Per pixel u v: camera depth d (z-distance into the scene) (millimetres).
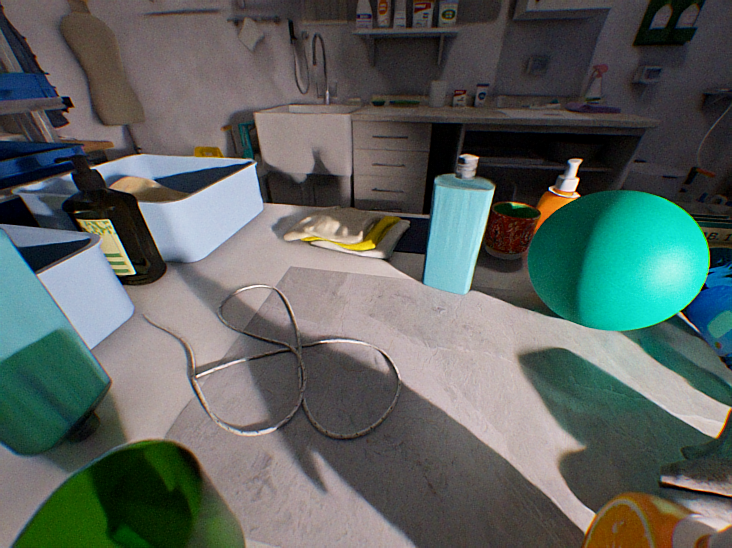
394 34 1772
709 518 149
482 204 390
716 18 1613
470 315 437
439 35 1823
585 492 253
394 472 266
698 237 310
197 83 2296
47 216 553
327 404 320
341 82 2111
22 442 236
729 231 563
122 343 393
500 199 2348
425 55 1937
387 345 389
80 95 2213
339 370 357
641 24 1672
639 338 399
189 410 315
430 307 452
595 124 1467
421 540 227
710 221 577
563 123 1489
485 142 2148
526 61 1859
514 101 1968
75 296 357
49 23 1993
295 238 614
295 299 468
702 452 273
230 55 2148
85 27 1866
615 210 330
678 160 1992
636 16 1664
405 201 1902
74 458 276
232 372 354
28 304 229
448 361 368
